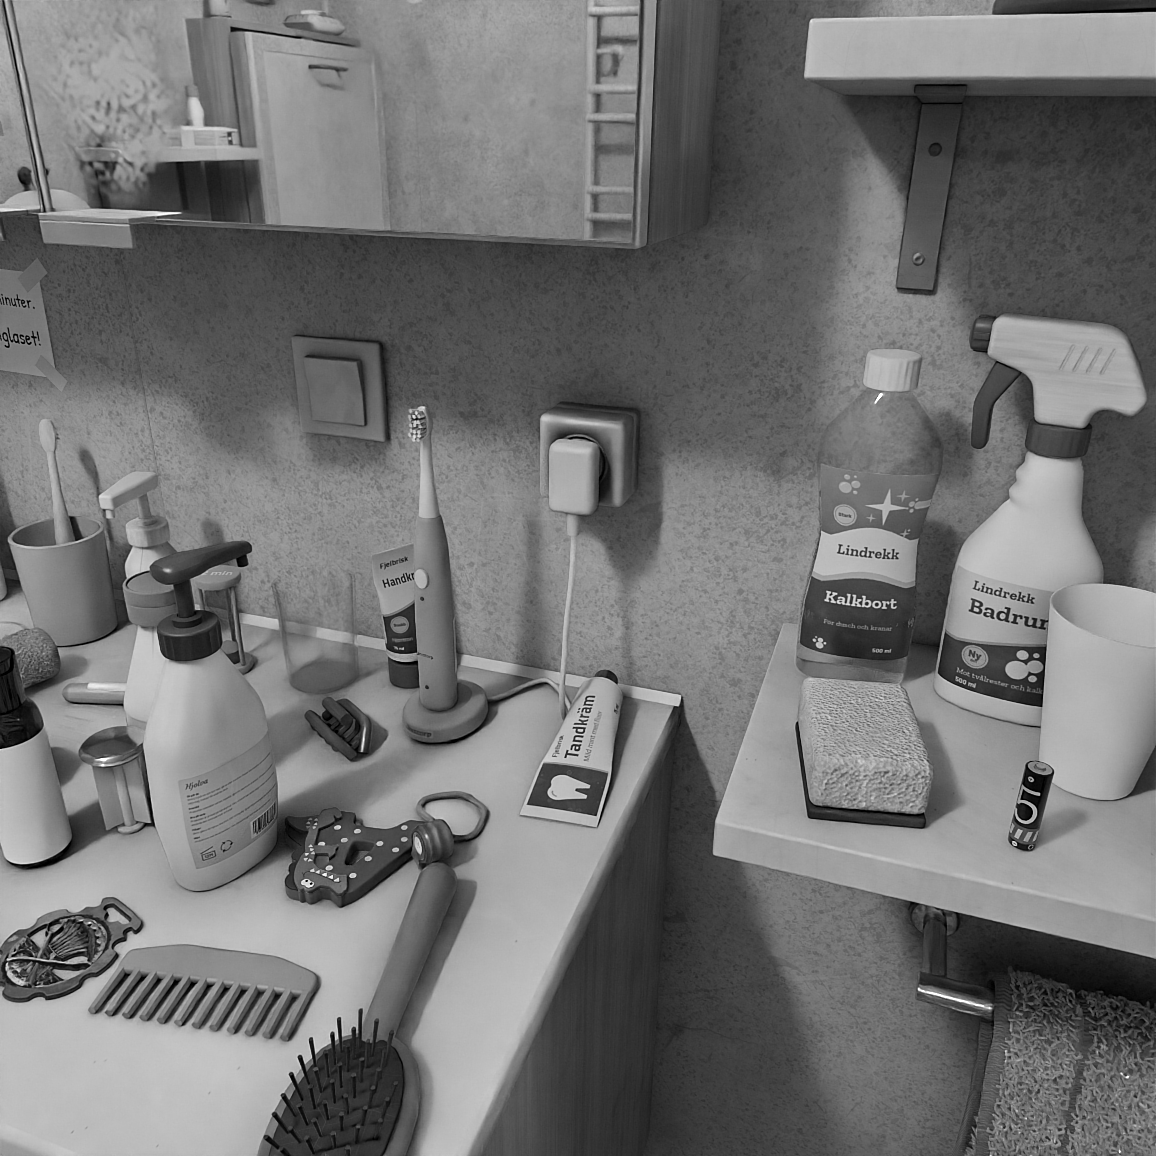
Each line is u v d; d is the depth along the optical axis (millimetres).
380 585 799
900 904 834
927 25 427
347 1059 472
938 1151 927
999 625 615
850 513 627
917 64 433
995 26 419
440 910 574
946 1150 924
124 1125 469
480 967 561
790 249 660
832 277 658
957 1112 901
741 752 603
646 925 844
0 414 956
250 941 576
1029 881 502
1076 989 809
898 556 634
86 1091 485
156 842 655
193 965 552
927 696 666
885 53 436
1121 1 401
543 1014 551
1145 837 535
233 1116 474
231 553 575
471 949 573
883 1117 933
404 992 522
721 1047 968
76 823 671
